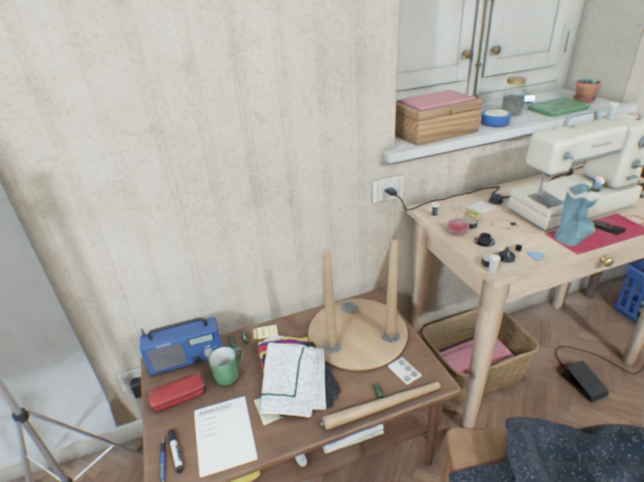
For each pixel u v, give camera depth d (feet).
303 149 4.487
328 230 5.098
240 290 5.084
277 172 4.513
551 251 4.325
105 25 3.399
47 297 4.218
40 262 4.126
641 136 4.482
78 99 3.580
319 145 4.527
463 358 5.945
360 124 4.571
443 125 4.894
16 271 3.999
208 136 4.090
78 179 3.882
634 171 4.719
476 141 5.026
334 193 4.877
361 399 4.269
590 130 4.400
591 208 4.682
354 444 4.844
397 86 5.449
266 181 4.520
